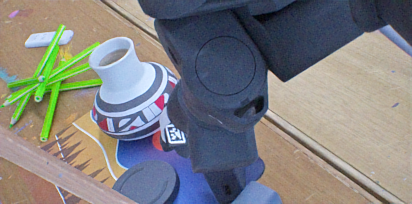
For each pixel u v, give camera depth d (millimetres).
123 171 736
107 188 490
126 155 756
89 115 846
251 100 309
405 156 610
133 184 696
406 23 200
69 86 907
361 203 587
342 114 683
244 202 497
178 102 376
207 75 308
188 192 673
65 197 737
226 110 309
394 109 662
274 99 741
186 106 360
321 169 635
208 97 306
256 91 308
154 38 958
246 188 508
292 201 617
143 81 742
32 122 884
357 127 661
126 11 1039
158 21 320
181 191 678
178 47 310
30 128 875
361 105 683
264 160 672
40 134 855
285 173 648
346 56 754
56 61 991
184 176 694
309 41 299
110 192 482
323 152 652
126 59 715
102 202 473
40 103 914
